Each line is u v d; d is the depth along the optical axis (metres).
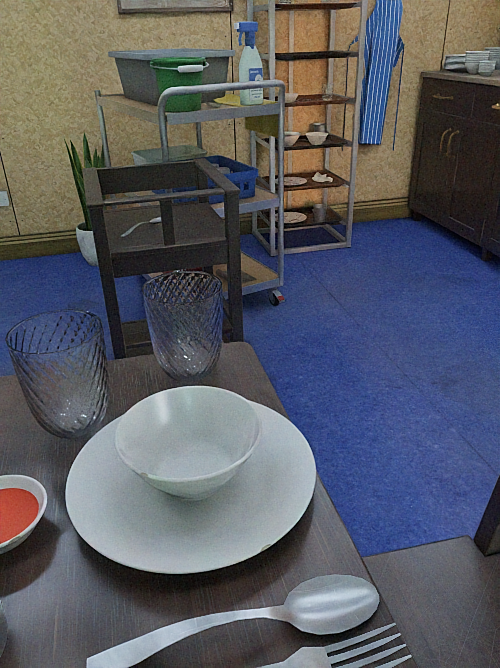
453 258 2.875
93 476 0.446
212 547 0.385
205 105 2.076
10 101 2.667
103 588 0.372
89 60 2.670
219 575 0.379
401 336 2.168
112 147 2.882
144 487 0.446
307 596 0.358
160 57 1.961
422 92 3.094
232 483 0.448
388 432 1.659
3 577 0.381
